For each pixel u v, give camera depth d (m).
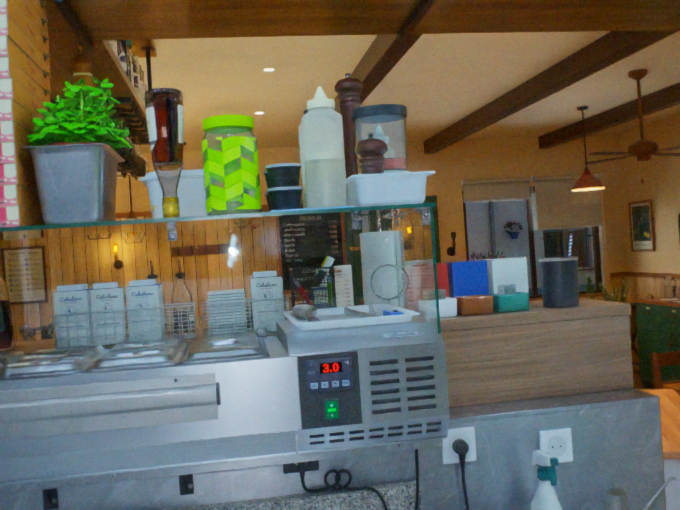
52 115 1.354
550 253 14.365
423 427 1.460
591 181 6.343
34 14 1.547
